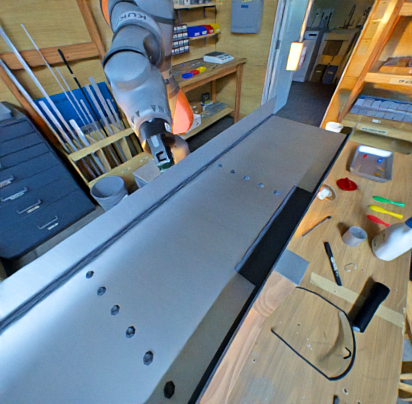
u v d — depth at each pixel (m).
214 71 2.101
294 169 0.311
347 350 0.434
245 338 0.452
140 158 2.063
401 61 1.597
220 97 3.193
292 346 0.453
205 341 0.159
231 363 0.423
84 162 1.787
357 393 0.401
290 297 0.524
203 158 0.311
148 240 0.230
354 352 0.414
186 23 2.238
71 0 1.457
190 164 0.290
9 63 1.320
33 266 0.173
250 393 0.404
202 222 0.245
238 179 0.300
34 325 0.174
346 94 2.097
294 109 3.362
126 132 1.800
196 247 0.221
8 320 0.175
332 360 0.435
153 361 0.152
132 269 0.205
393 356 0.438
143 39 0.434
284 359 0.438
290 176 0.300
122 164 1.923
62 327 0.172
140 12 0.499
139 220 0.248
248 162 0.329
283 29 2.250
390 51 1.744
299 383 0.412
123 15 0.493
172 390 0.140
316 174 0.300
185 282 0.193
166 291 0.188
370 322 0.481
